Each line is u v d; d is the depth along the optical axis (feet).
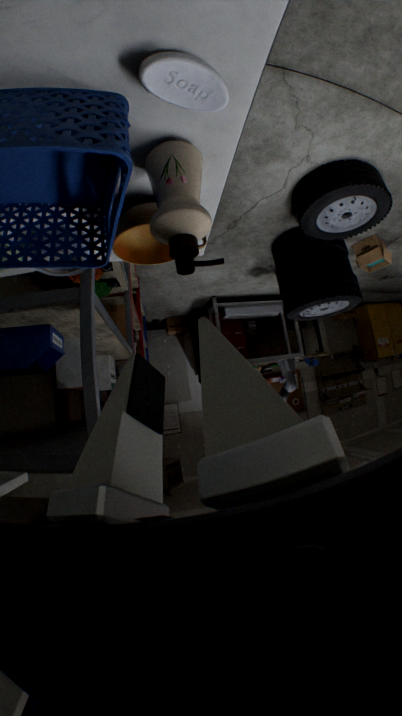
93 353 1.797
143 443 0.310
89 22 0.336
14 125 0.443
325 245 6.262
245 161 4.173
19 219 0.976
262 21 0.402
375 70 2.058
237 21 0.406
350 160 4.089
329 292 5.861
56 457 1.588
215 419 0.225
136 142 0.864
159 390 0.390
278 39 1.853
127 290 4.919
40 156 0.776
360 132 3.355
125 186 0.674
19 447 1.845
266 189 4.996
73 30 0.345
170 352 13.907
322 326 15.780
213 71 0.552
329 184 4.187
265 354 14.580
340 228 5.598
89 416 1.688
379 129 3.206
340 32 1.584
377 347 14.493
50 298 1.829
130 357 0.386
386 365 16.069
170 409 13.207
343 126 3.277
